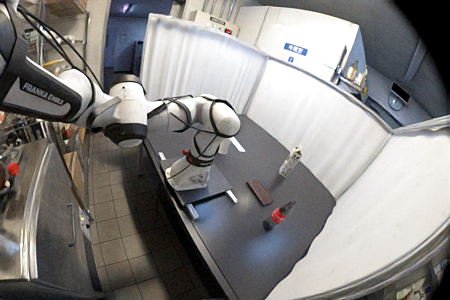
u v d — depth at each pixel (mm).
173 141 1002
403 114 801
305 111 1150
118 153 1804
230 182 855
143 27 4120
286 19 959
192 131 1154
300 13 785
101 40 1122
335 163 1017
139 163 1502
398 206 164
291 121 1308
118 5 2103
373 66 978
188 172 678
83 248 711
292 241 660
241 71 1312
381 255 133
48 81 100
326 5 577
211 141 532
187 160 678
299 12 786
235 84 1409
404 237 92
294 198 900
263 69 1352
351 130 815
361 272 159
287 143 1418
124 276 923
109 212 1253
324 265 331
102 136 1968
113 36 3793
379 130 592
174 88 1160
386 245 135
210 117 493
